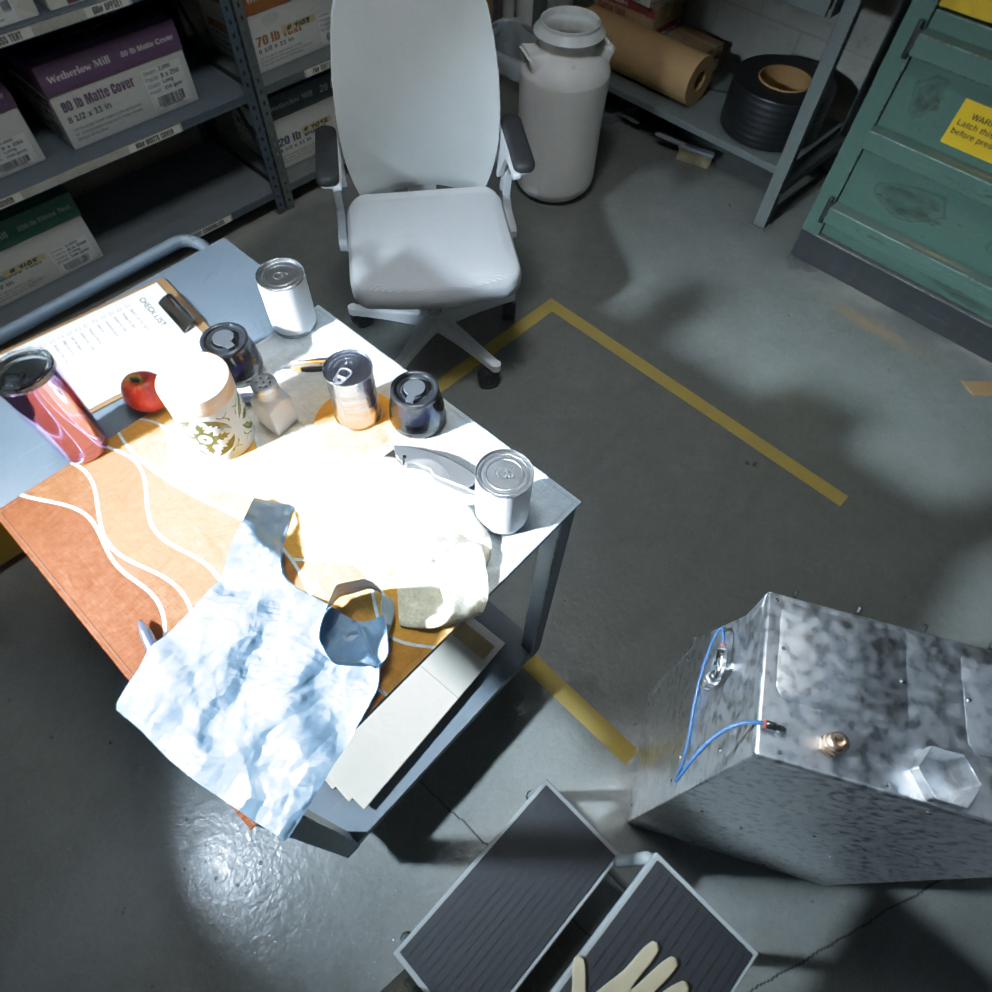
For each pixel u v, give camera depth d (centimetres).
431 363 228.1
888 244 230.8
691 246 264.5
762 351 234.8
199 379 93.9
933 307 236.8
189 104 224.8
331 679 85.5
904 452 212.7
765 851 134.3
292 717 81.9
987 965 141.0
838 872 130.6
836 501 202.1
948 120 201.8
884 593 186.3
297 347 116.5
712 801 111.3
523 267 255.5
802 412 220.4
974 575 189.9
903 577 189.1
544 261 257.6
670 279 253.8
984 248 215.6
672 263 258.8
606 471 206.0
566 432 213.7
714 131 272.7
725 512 199.1
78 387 110.2
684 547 192.5
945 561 192.1
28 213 212.2
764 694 87.2
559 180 263.8
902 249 228.5
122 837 149.8
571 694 169.2
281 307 111.2
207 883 145.5
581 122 245.5
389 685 85.6
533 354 231.4
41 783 155.3
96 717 163.5
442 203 202.4
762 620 94.1
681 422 217.0
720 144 271.0
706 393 223.8
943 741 84.5
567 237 265.6
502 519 93.1
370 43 170.3
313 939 140.6
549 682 170.7
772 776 89.1
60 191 216.8
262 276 110.2
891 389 226.8
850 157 226.2
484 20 169.0
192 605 90.7
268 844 149.8
